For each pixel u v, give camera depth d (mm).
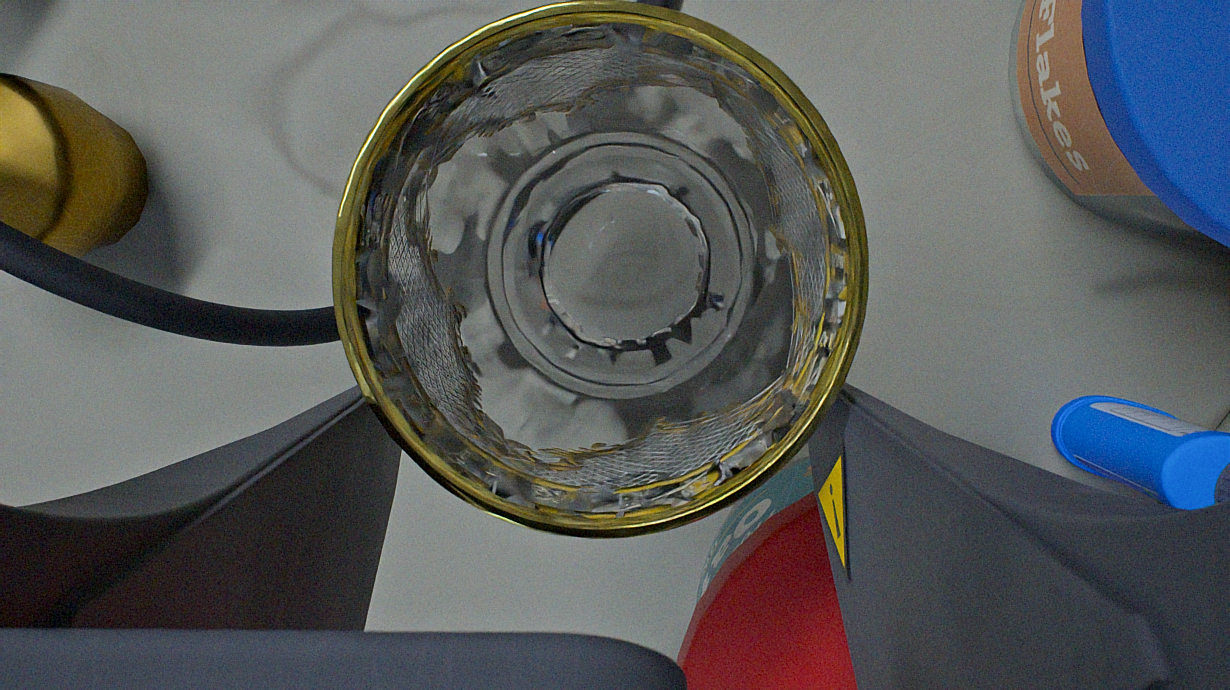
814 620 202
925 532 105
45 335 285
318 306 281
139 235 281
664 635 287
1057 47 224
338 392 283
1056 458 278
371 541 140
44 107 234
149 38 275
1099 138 217
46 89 243
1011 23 267
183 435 286
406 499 286
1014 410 277
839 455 137
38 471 289
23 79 237
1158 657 65
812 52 269
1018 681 84
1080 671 74
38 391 286
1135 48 189
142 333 284
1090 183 241
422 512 286
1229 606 58
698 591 266
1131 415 246
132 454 287
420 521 286
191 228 280
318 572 117
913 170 271
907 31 268
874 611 125
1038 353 275
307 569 113
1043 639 79
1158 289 272
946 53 268
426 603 288
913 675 111
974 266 273
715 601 203
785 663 203
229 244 280
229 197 279
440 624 289
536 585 287
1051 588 78
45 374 286
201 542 85
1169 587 64
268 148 277
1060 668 77
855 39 269
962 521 95
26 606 62
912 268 274
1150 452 223
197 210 280
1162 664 64
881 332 276
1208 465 212
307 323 241
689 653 204
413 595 288
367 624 290
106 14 275
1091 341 274
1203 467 212
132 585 74
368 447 136
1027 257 273
